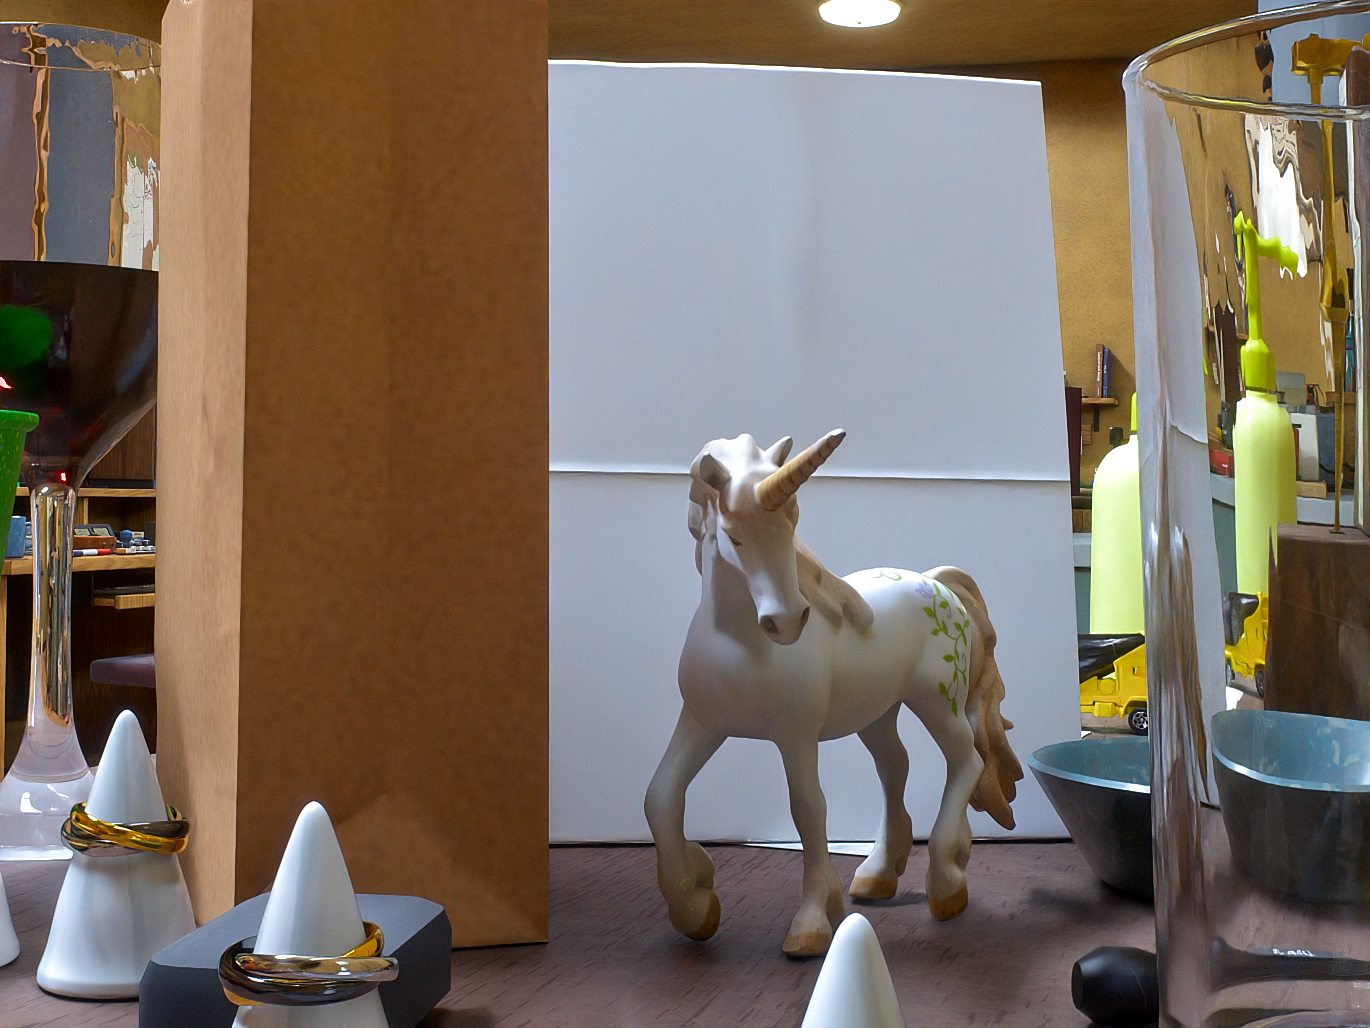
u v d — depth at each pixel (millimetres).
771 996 350
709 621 374
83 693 5717
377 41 383
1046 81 7563
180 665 419
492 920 385
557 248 522
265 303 367
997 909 429
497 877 387
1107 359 7361
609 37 7289
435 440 385
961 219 541
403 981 301
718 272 528
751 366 525
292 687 372
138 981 340
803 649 375
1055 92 7553
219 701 377
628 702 503
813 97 541
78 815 344
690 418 520
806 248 533
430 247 386
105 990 338
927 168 542
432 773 386
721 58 7605
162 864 348
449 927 331
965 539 525
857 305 532
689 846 385
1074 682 521
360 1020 247
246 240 364
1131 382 7471
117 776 347
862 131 541
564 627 504
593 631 505
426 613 386
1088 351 7519
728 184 532
